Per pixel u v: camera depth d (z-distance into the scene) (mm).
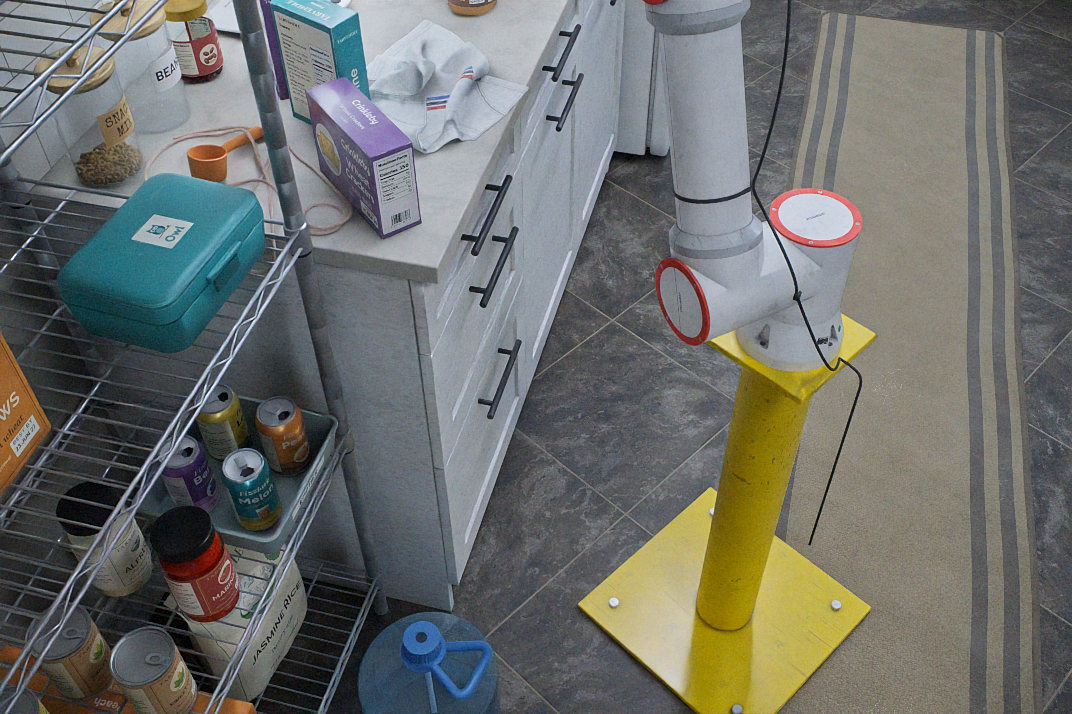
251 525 1476
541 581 2095
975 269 2718
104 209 1404
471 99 1647
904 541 2149
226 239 1195
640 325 2593
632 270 2733
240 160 1546
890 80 3338
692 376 2474
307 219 1450
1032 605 2046
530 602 2063
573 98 2028
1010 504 2210
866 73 3369
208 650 1622
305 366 1610
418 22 1819
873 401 2409
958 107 3231
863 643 1993
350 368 1585
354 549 1973
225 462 1433
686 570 2091
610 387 2452
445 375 1613
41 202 1489
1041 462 2291
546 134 2054
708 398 2426
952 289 2668
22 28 1427
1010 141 3114
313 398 1664
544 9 1847
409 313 1463
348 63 1490
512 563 2125
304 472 1569
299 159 1540
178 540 1297
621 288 2686
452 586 2089
